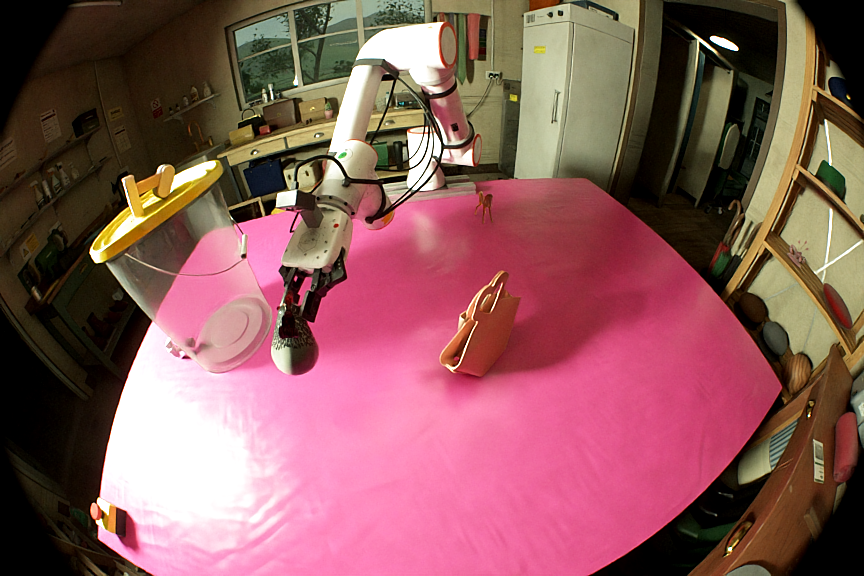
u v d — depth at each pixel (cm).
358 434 42.2
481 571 25.2
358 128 54.3
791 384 41.3
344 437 41.7
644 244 79.6
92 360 90.9
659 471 31.1
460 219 90.8
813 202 35.0
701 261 182.0
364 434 42.2
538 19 126.3
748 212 78.4
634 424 38.9
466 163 87.5
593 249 77.5
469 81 230.8
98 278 120.7
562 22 108.1
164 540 19.3
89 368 92.6
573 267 71.5
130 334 140.4
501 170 293.0
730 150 200.7
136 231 23.5
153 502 24.3
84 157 86.8
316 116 207.5
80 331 73.4
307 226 39.8
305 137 190.7
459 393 47.6
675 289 63.1
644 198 272.6
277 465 36.8
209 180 33.9
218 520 26.8
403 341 56.4
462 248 78.9
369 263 75.5
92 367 96.2
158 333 57.1
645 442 35.8
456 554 27.5
